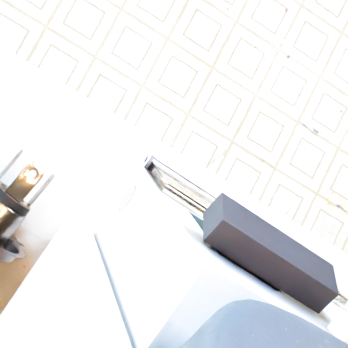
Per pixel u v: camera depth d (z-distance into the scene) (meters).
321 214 1.306
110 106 1.207
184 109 1.241
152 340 0.101
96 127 0.442
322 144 1.309
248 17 1.275
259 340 0.087
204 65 1.252
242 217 0.112
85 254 0.141
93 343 0.116
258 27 1.280
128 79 1.216
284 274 0.112
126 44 1.216
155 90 1.228
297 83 1.298
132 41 1.219
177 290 0.103
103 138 0.443
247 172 1.270
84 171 0.439
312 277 0.113
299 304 0.115
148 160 0.142
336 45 1.320
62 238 0.159
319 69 1.310
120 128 0.446
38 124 0.432
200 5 1.252
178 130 1.237
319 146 1.308
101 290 0.125
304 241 0.477
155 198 0.128
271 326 0.091
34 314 0.147
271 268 0.112
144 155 0.449
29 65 0.451
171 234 0.115
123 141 0.446
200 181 0.459
